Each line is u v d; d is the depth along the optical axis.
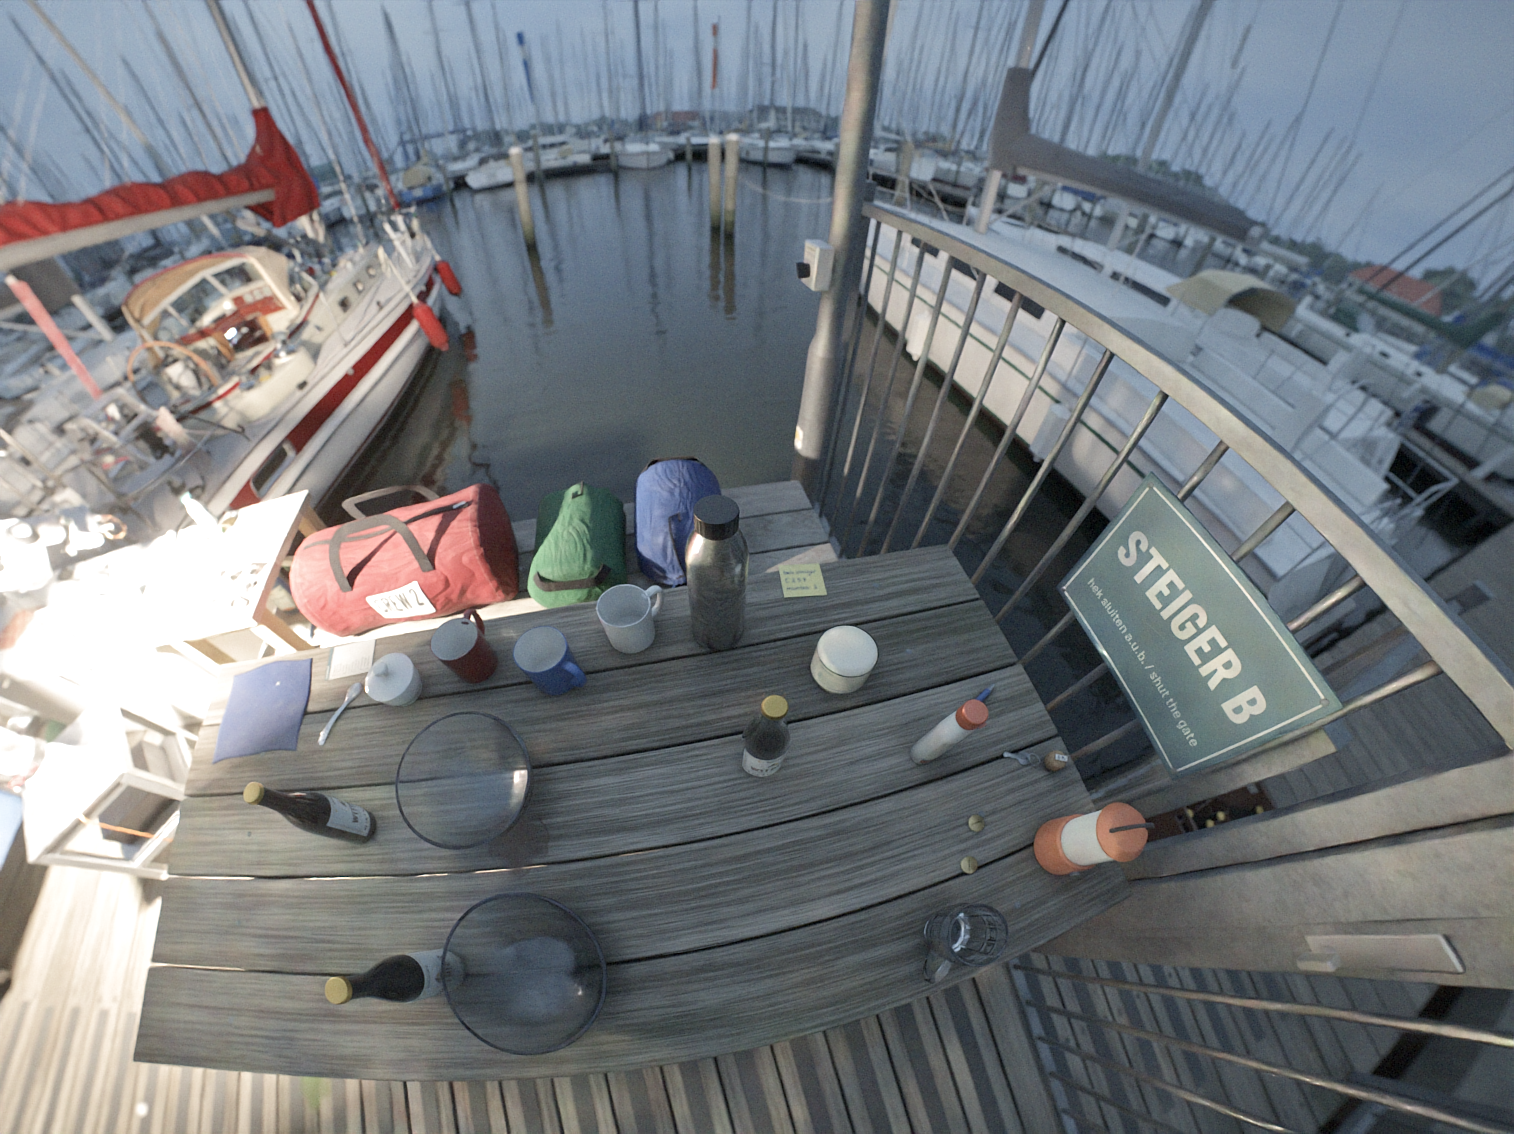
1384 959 0.220
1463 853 0.174
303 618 1.478
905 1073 0.843
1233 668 0.428
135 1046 0.312
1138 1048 0.795
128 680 1.021
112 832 0.793
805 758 0.677
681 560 1.127
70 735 0.786
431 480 3.772
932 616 0.832
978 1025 0.904
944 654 0.784
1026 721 0.705
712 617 0.700
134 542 1.945
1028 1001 0.847
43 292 3.192
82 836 0.976
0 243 1.198
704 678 0.755
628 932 0.523
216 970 0.406
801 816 0.626
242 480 2.435
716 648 0.777
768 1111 0.795
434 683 0.732
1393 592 0.247
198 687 1.154
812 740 0.694
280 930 0.460
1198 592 0.470
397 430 4.303
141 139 4.061
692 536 0.608
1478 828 0.169
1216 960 0.409
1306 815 0.321
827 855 0.590
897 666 0.770
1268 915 0.333
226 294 3.560
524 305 6.400
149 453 2.440
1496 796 0.165
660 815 0.623
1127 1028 0.551
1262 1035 0.737
